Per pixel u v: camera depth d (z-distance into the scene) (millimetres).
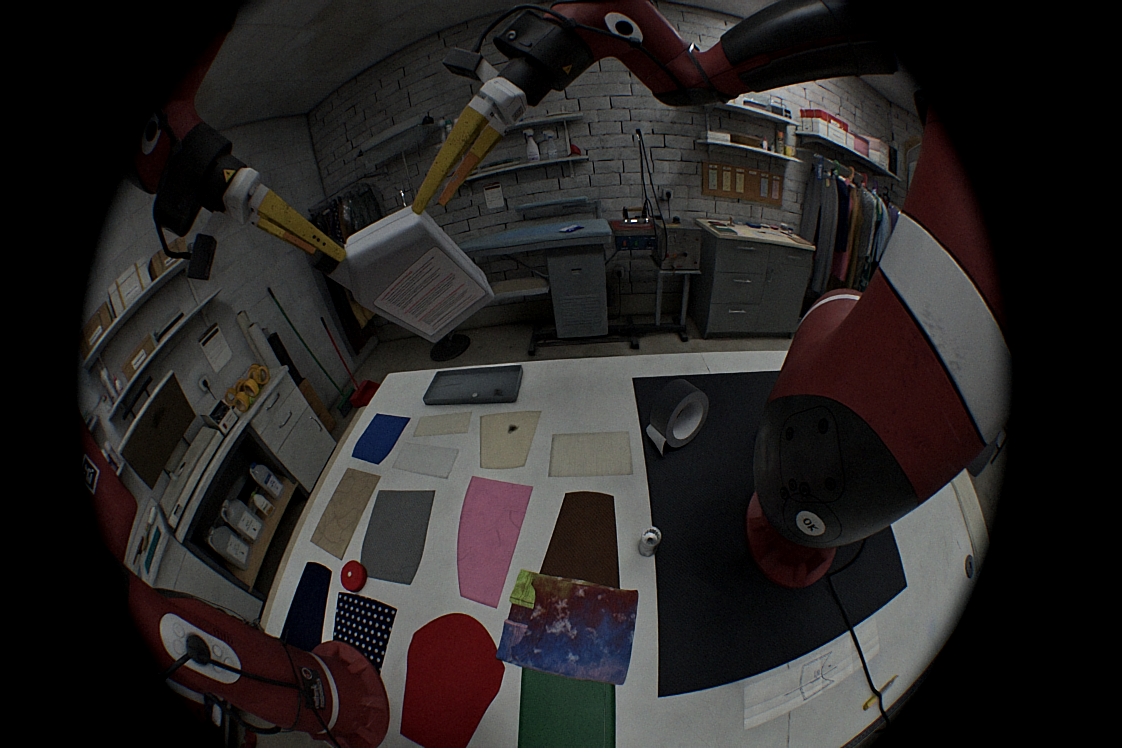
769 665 205
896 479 52
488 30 176
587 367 753
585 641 306
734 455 485
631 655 287
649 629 310
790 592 272
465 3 859
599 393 676
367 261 280
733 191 1803
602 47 179
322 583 388
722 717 176
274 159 1311
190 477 650
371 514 510
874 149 787
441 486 549
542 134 1792
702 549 377
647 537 385
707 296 2072
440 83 1498
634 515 449
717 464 481
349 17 532
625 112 1597
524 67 193
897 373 51
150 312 504
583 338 2516
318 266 250
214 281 1054
